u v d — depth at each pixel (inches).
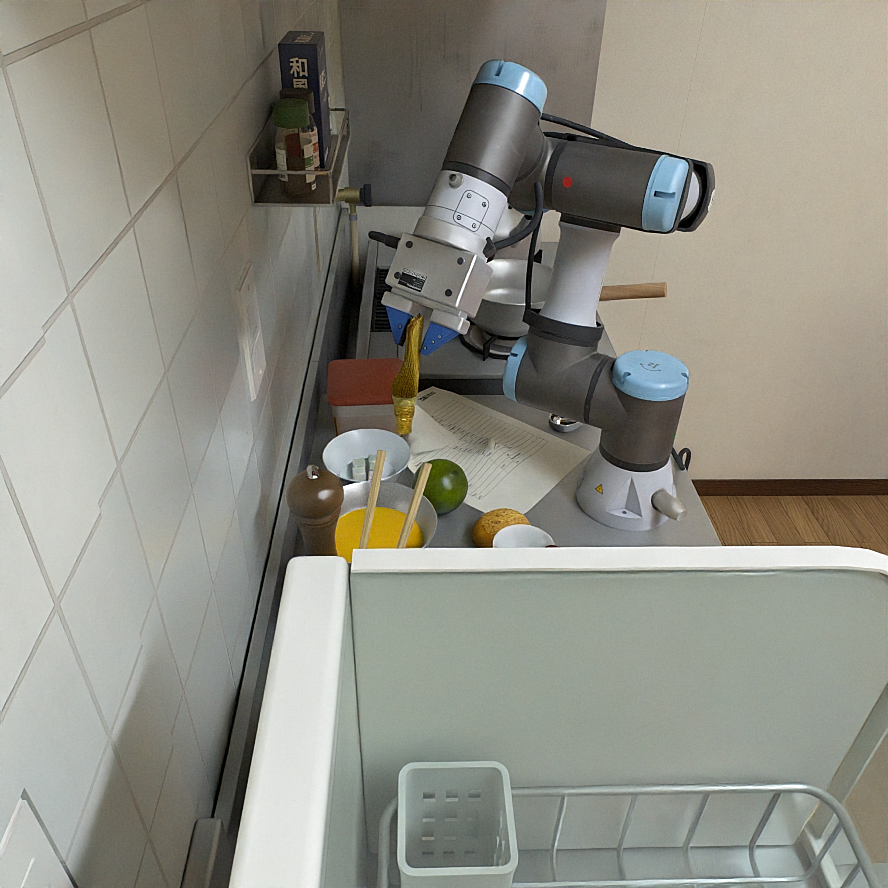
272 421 34.86
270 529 34.32
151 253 18.68
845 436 86.54
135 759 17.19
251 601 30.24
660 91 64.50
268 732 11.56
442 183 25.19
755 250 73.11
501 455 42.73
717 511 88.58
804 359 80.41
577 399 36.84
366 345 53.14
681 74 63.79
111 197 16.20
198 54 22.88
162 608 19.45
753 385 82.11
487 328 51.40
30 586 12.46
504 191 25.38
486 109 24.62
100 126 15.65
